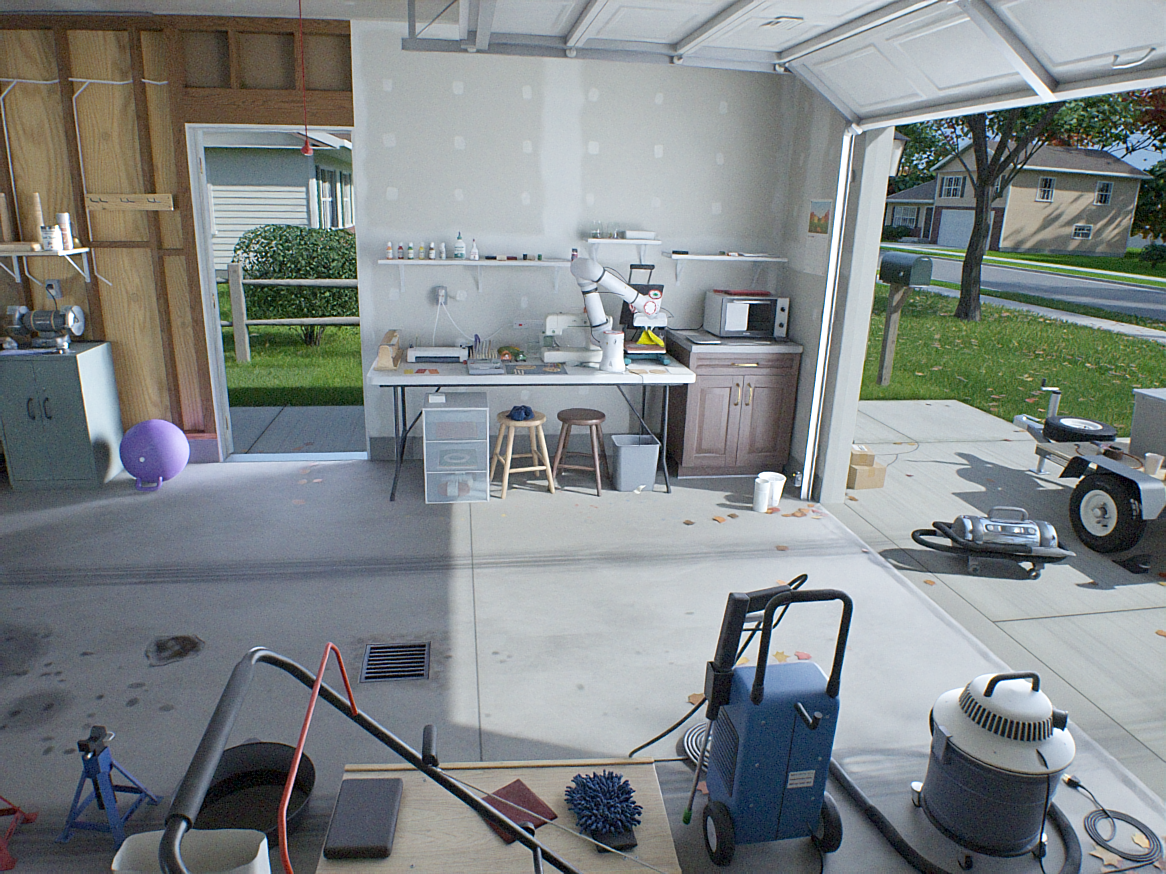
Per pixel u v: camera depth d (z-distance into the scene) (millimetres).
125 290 4496
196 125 4210
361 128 4349
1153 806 2151
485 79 4369
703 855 1987
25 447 4177
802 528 4091
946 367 8530
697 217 4797
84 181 4278
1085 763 2336
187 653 2792
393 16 4081
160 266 4430
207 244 4547
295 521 3982
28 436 4161
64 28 3986
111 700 2507
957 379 7672
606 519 4136
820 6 2764
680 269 4815
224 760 2169
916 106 3284
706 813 1995
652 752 2372
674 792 2207
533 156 4540
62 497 4177
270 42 4216
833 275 4116
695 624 3119
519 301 4792
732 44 3475
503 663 2816
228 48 4192
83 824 1933
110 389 4480
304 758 2169
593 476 4782
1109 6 2026
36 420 4142
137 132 4247
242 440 5265
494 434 5033
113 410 4517
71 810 1940
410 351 4355
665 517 4186
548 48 3561
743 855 1988
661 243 4813
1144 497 3557
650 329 4580
